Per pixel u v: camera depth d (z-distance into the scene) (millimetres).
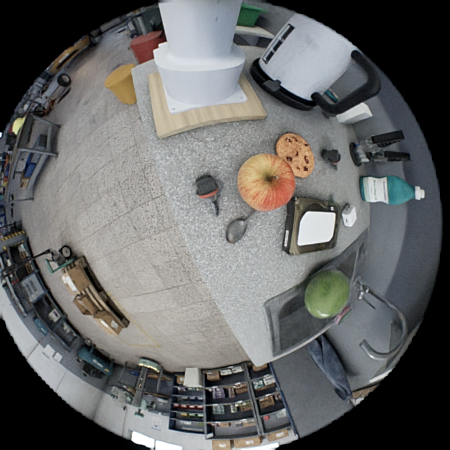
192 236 204
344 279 154
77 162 876
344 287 144
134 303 1277
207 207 196
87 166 912
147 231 1108
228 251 212
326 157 175
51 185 858
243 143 178
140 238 1117
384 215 162
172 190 188
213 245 209
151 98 134
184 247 1157
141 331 1410
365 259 266
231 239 205
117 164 956
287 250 199
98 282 1181
